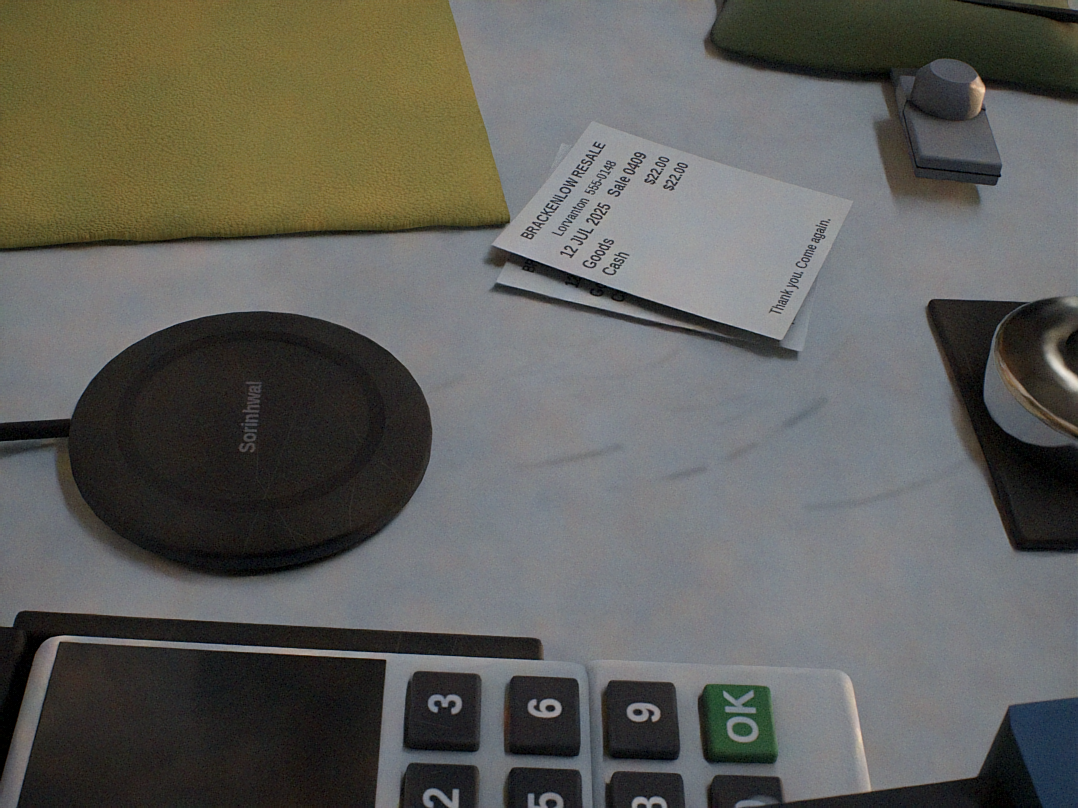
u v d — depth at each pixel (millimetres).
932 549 402
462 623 372
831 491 415
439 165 505
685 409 434
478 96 546
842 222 498
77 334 437
